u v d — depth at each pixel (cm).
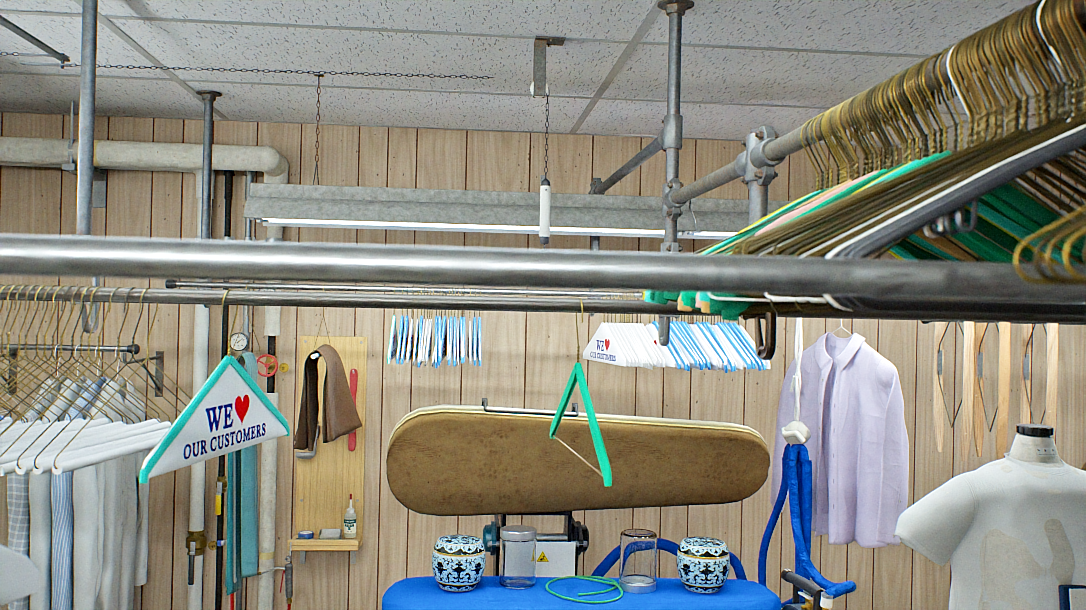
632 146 348.4
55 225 329.9
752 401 352.1
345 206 255.9
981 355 329.5
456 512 302.4
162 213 333.2
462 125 335.1
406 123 333.6
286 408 336.7
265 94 291.9
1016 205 84.3
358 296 132.0
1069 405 363.4
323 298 131.4
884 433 282.6
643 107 298.2
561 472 298.6
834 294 47.5
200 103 307.3
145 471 110.3
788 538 353.1
